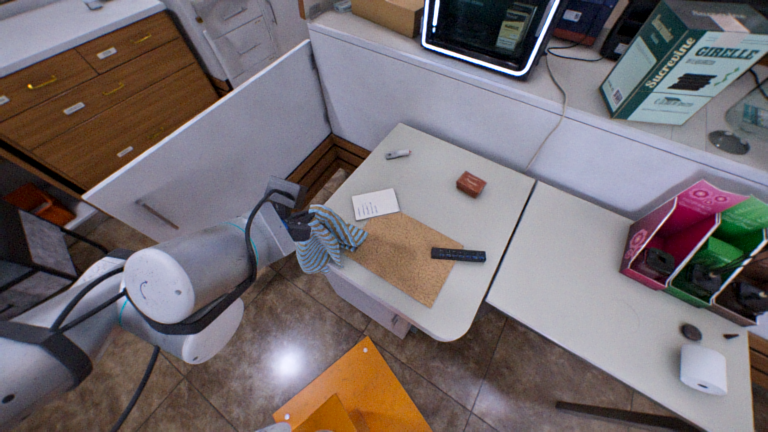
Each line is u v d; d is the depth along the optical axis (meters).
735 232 0.730
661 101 0.703
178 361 1.342
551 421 1.211
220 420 1.217
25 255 1.096
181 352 0.352
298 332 1.411
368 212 0.895
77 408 1.242
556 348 1.368
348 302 1.492
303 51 1.153
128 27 1.406
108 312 0.357
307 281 1.556
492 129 0.977
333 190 1.904
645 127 0.750
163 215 0.922
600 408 0.986
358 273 0.797
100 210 1.700
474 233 0.867
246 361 1.341
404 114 1.160
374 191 0.957
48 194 1.600
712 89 0.660
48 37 1.269
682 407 0.624
